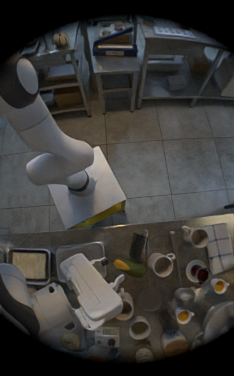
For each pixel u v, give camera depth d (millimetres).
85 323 264
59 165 509
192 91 1706
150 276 658
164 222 712
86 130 1797
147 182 1666
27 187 1634
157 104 1896
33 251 669
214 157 1746
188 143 1779
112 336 563
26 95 243
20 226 1540
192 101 1803
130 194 1634
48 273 638
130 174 1683
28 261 621
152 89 1697
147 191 1644
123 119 1837
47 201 1604
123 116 1847
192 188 1659
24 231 1530
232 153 1764
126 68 1275
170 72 1770
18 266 618
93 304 294
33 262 622
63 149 467
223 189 1663
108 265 666
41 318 253
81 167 542
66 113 1849
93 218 1358
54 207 1591
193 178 1684
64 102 1626
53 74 1332
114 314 289
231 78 1416
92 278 353
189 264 658
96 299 304
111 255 676
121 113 1856
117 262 628
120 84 1540
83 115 1844
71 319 299
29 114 345
